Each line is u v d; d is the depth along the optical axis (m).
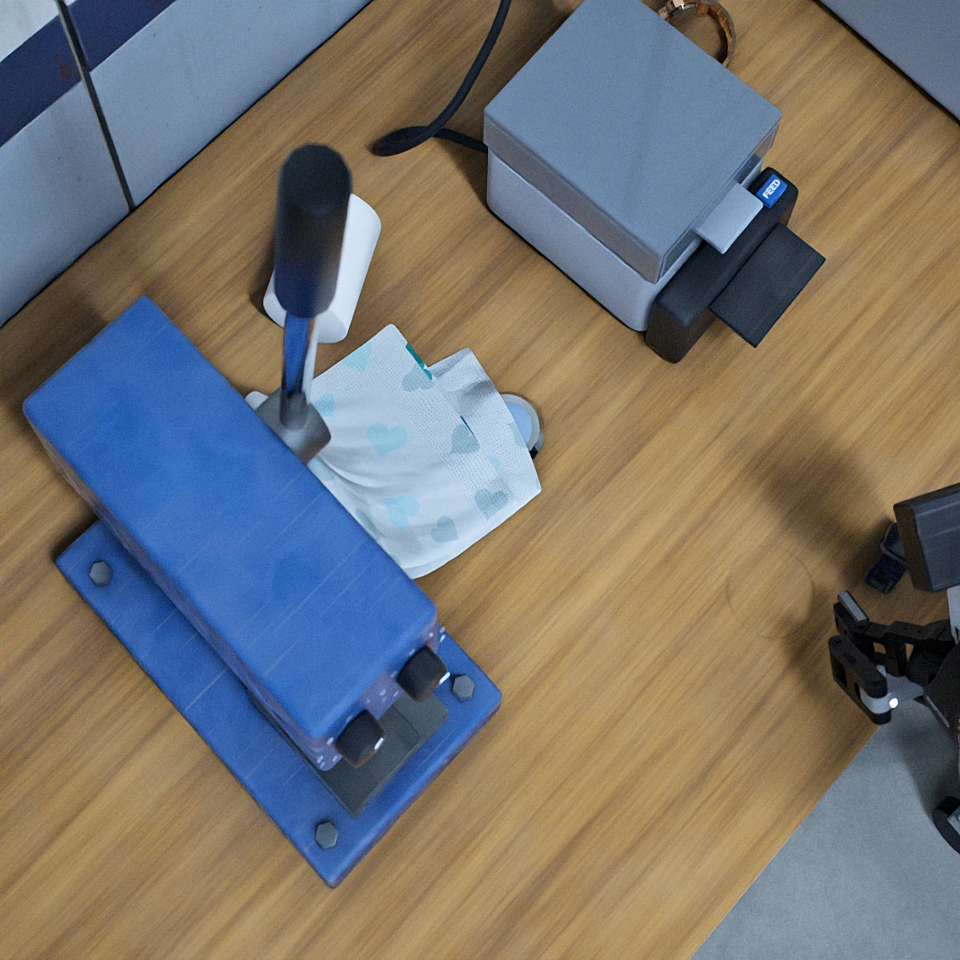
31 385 1.032
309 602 0.771
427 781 0.925
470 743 0.956
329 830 0.899
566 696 0.967
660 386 1.042
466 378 1.036
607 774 0.951
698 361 1.049
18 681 0.963
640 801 0.946
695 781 0.951
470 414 1.023
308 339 0.689
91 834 0.932
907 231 1.087
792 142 1.111
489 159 1.027
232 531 0.783
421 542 0.979
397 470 1.002
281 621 0.767
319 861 0.900
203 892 0.921
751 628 0.985
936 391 1.045
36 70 0.911
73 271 1.062
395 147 1.055
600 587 0.992
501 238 1.078
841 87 1.128
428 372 1.037
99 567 0.951
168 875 0.924
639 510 1.011
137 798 0.940
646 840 0.938
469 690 0.929
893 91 1.127
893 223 1.089
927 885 1.820
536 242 1.058
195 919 0.916
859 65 1.135
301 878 0.925
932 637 0.882
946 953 1.793
